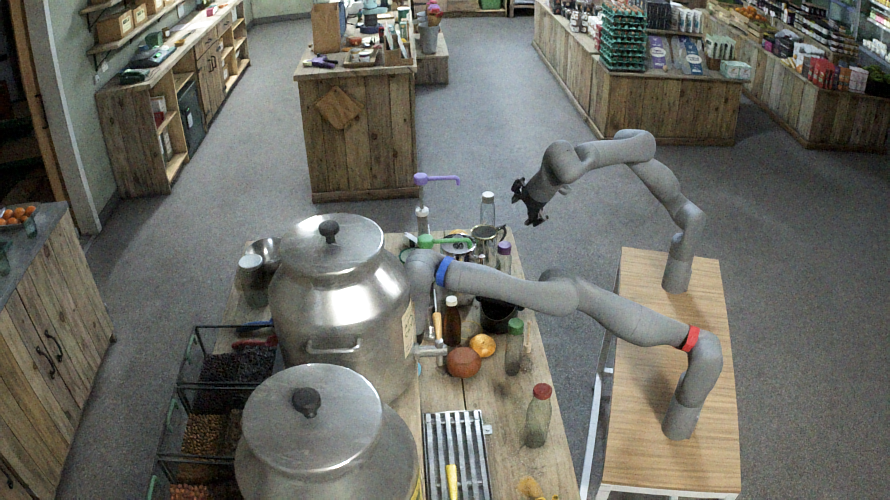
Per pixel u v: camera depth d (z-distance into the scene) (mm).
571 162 1398
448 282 1347
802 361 2682
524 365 1614
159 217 4005
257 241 2011
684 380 1377
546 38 6257
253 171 4496
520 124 5042
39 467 1938
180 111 4481
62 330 2347
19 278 2003
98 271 3491
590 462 2190
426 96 5604
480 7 8236
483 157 4553
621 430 1541
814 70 4537
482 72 6145
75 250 2537
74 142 3470
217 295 3292
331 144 3846
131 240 3776
